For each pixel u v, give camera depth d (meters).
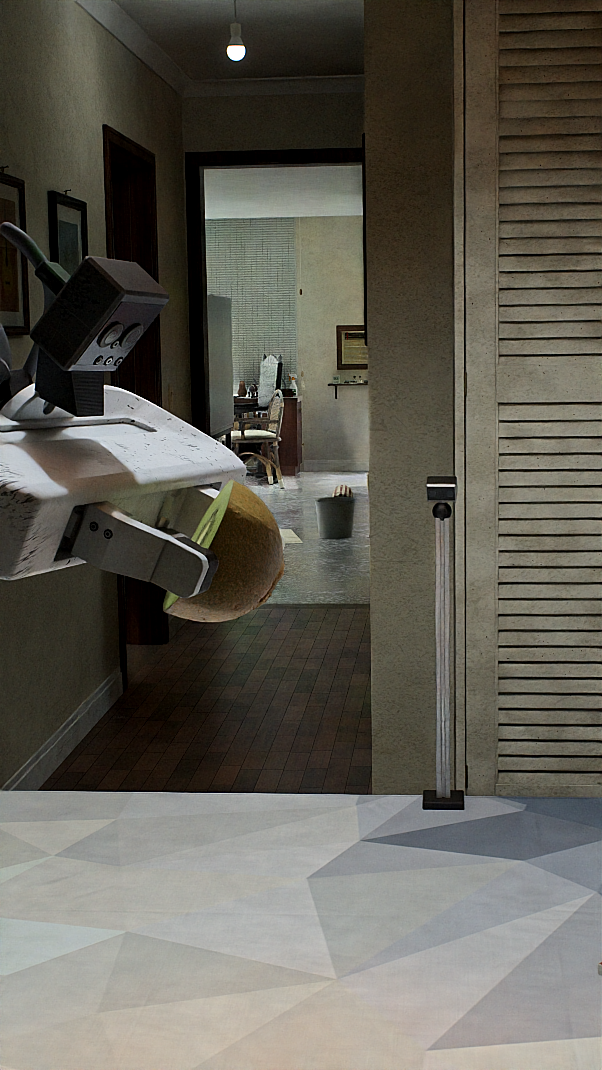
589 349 2.783
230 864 1.989
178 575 0.576
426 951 1.700
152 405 0.713
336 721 5.500
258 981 1.629
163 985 1.623
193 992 1.604
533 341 2.799
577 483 2.817
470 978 1.628
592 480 2.814
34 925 1.794
